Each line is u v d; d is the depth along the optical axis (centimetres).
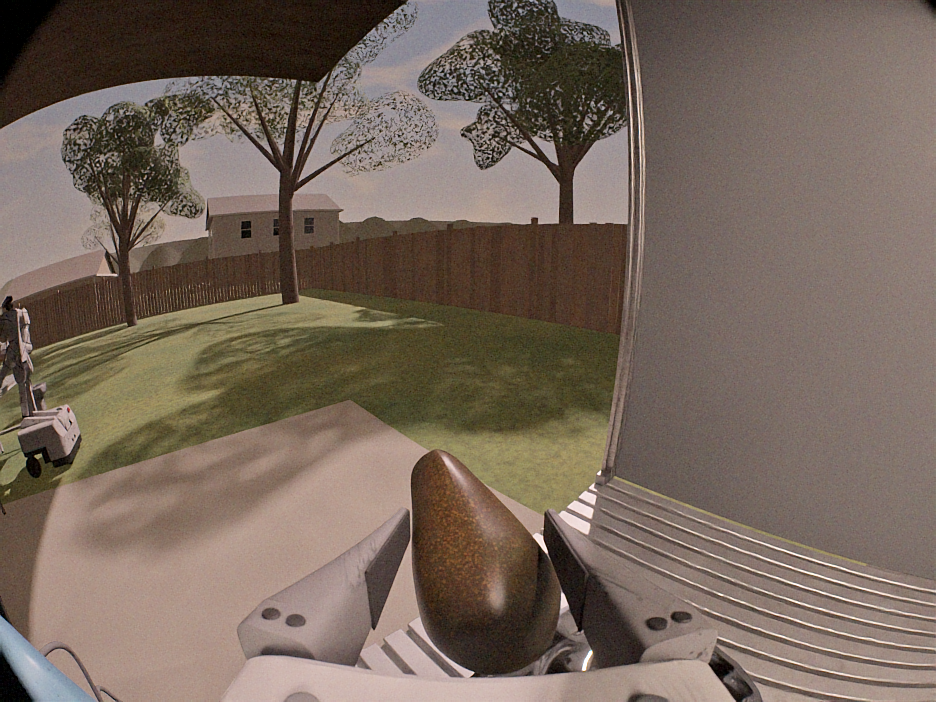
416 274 901.3
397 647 26.8
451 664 25.5
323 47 220.7
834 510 30.3
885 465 24.5
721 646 23.6
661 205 42.2
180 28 103.9
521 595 12.1
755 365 37.8
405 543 13.9
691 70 32.3
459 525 14.1
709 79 31.1
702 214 38.6
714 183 36.2
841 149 22.1
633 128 40.1
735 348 39.4
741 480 41.0
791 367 34.2
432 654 27.4
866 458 26.8
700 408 44.4
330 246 1247.1
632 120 39.8
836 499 30.2
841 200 24.6
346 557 9.1
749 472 40.0
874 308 24.5
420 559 13.6
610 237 534.3
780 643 21.1
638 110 38.3
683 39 30.8
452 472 16.0
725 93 30.5
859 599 20.6
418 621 30.2
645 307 47.6
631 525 45.4
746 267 36.2
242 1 113.0
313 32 191.0
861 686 9.5
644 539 41.7
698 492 46.1
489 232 705.0
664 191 41.3
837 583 25.2
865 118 17.5
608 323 572.4
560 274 615.3
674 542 40.8
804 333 32.3
